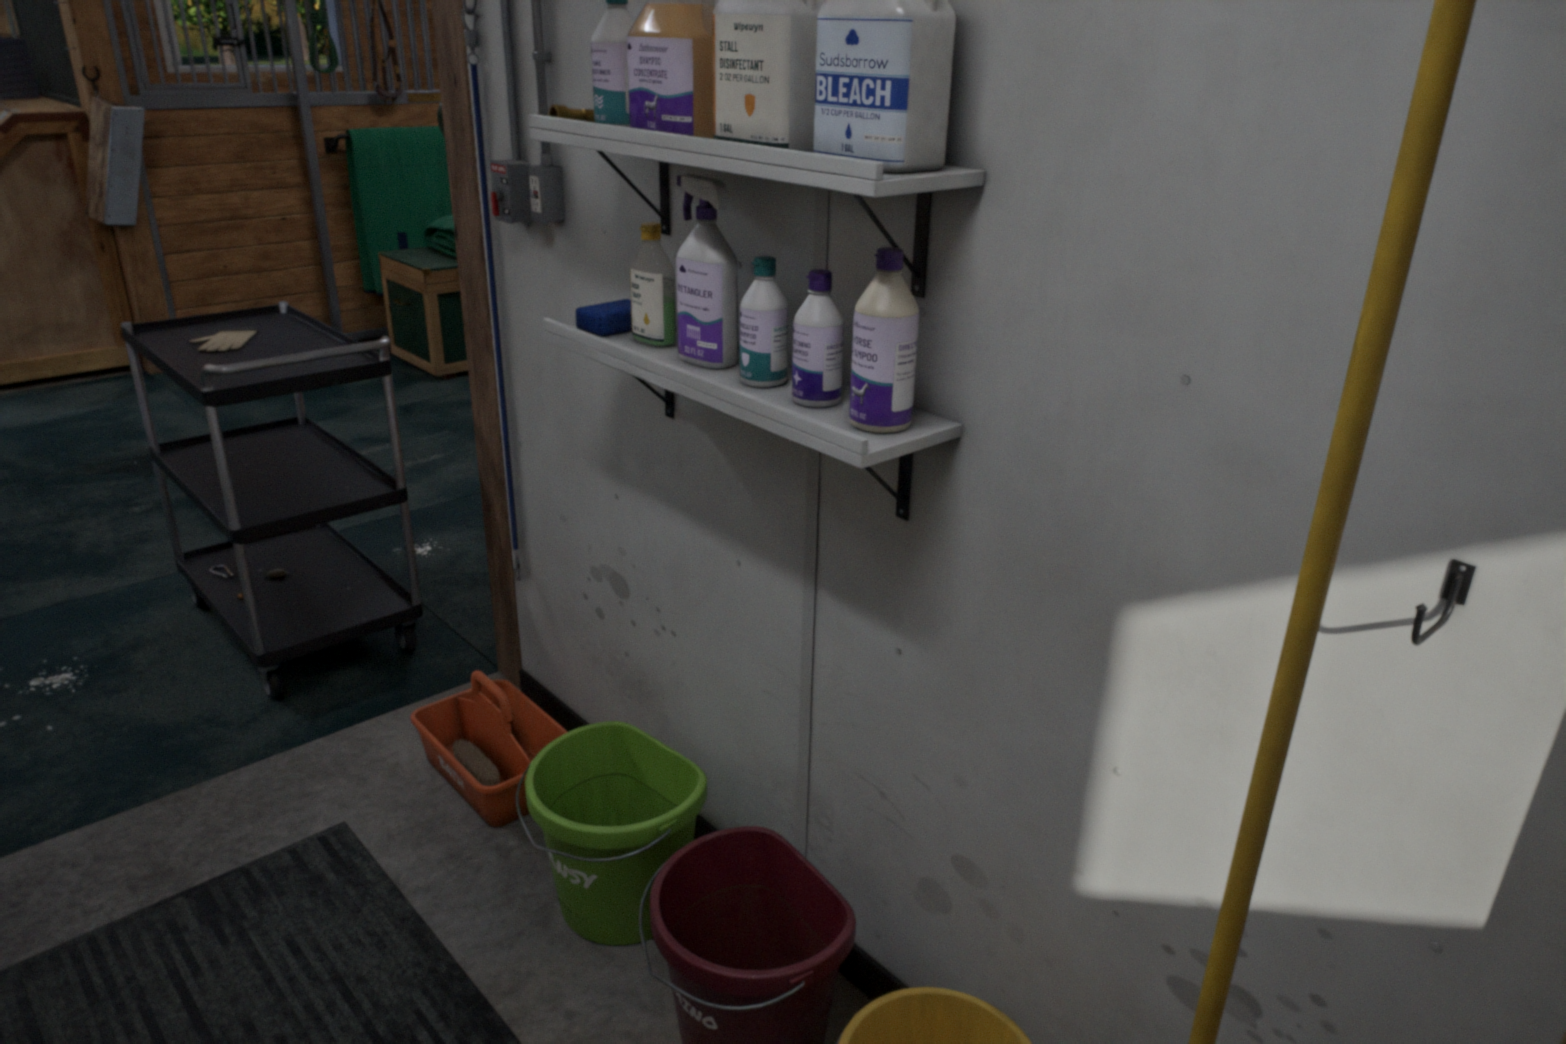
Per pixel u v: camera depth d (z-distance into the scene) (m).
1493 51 0.964
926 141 1.338
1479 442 1.052
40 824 2.455
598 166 2.050
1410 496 1.112
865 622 1.808
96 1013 1.986
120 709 2.865
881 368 1.449
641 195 1.883
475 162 2.412
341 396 5.257
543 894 2.291
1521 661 1.074
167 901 2.243
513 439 2.612
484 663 3.108
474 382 2.702
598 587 2.481
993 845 1.714
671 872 1.914
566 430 2.405
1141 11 1.193
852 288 1.632
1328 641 1.217
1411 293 1.063
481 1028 1.977
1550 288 0.977
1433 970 1.224
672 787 2.235
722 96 1.515
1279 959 1.372
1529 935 1.135
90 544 3.745
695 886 1.983
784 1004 1.757
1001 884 1.723
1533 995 1.148
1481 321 1.025
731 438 1.956
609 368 2.205
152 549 3.720
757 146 1.414
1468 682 1.116
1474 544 1.079
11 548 3.704
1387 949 1.259
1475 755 1.130
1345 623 1.197
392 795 2.572
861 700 1.869
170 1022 1.972
